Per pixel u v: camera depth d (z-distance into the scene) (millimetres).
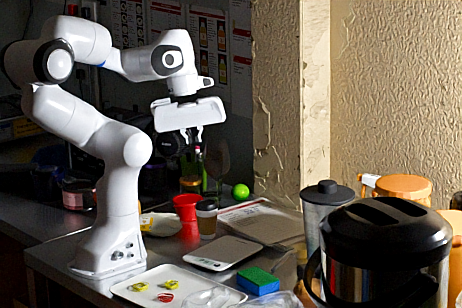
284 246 2819
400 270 1858
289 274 2688
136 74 2796
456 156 2773
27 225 3059
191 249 2859
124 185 2697
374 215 1961
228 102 3455
